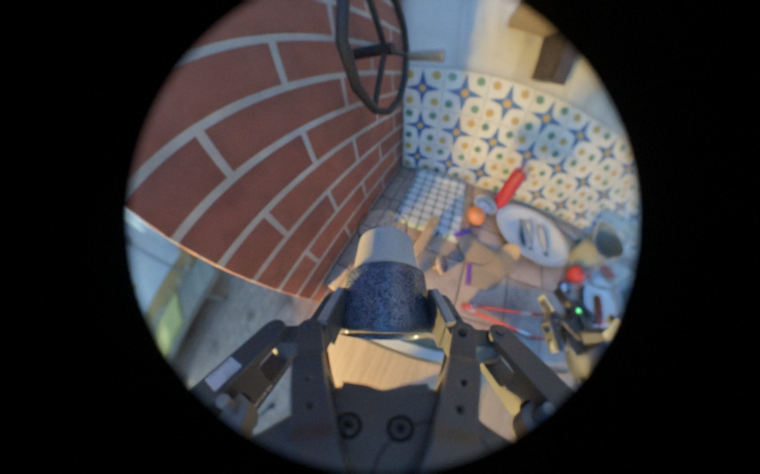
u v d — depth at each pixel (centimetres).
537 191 41.3
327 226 31.7
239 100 8.7
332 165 26.7
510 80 23.6
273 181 16.8
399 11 11.9
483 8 12.0
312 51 12.1
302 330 5.3
